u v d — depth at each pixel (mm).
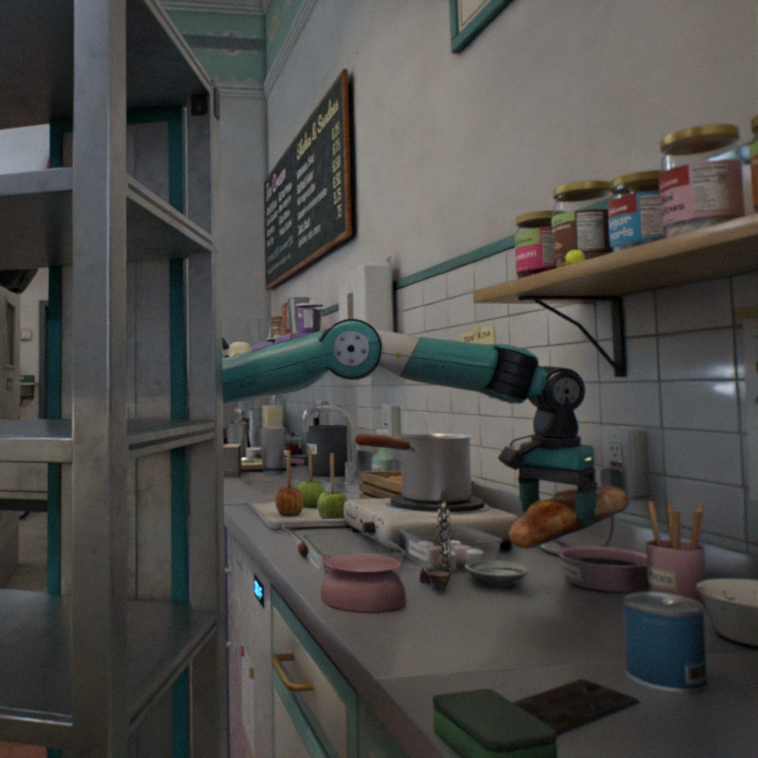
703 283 1119
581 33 1424
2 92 1013
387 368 1113
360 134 2725
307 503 1865
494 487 1708
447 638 902
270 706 1390
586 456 1058
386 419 2346
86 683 641
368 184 2639
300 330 2879
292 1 3774
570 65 1460
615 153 1329
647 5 1245
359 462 2616
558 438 1071
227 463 2568
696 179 922
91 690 639
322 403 3113
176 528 1025
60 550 1073
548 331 1527
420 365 1093
